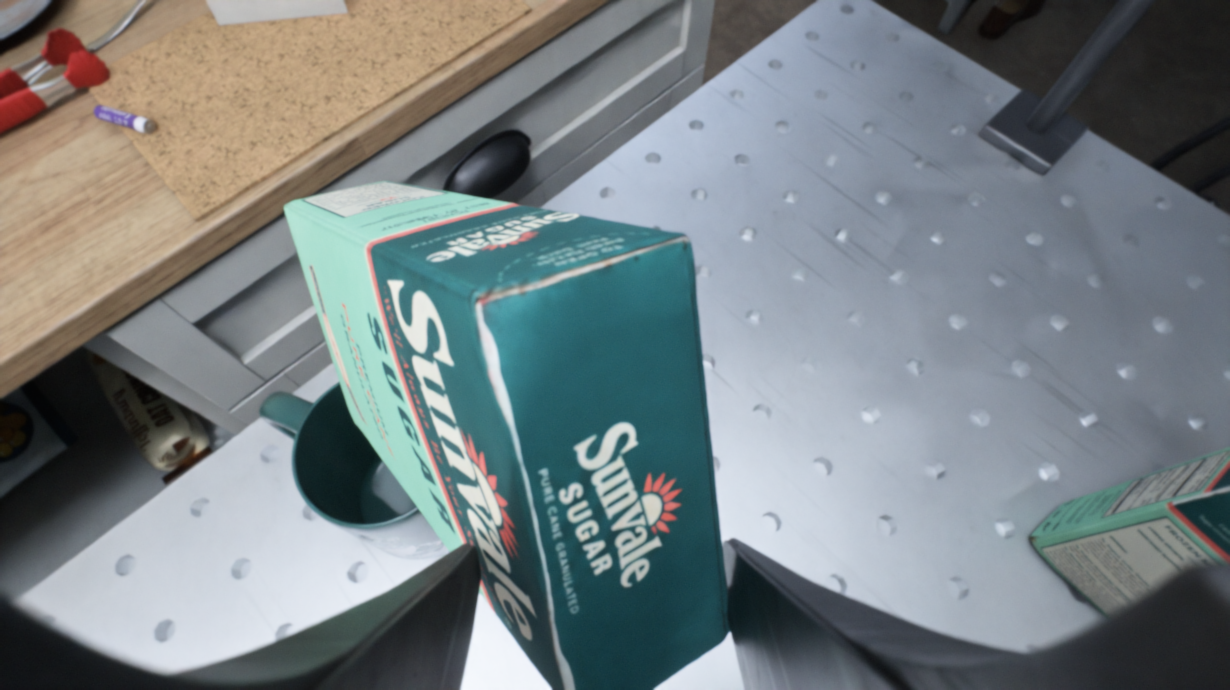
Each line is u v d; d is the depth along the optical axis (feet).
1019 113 1.721
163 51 1.630
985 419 1.420
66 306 1.333
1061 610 1.240
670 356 0.360
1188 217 1.622
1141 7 1.358
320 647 0.255
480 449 0.375
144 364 1.625
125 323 1.434
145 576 1.283
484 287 0.309
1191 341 1.477
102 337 1.490
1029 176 1.681
